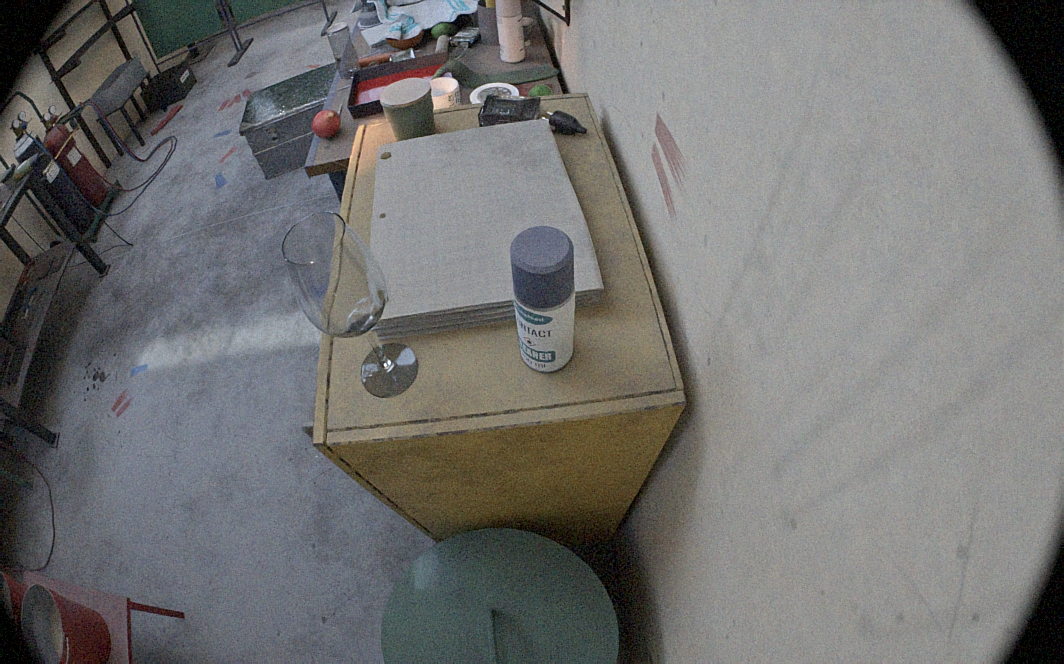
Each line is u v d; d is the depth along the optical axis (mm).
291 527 1480
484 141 717
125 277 2129
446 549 887
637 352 573
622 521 1241
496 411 550
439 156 707
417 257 611
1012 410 130
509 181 666
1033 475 115
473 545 887
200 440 1646
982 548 142
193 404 1723
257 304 1932
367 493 1528
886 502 227
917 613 184
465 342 594
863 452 253
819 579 302
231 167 2455
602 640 786
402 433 544
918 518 196
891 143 188
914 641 181
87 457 1626
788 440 356
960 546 159
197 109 2944
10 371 1490
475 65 1233
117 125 2841
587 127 779
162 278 2082
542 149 697
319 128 1065
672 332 655
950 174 151
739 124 357
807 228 293
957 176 147
